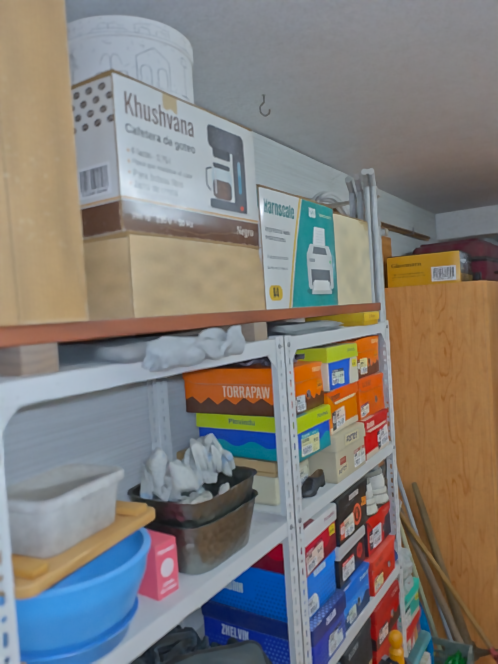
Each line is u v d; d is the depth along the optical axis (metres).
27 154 0.734
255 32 1.294
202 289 1.074
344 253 1.754
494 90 1.755
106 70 0.908
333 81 1.606
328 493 1.448
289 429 1.279
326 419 1.454
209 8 1.180
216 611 1.480
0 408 0.669
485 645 2.806
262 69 1.496
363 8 1.218
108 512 0.891
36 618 0.723
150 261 0.951
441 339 2.828
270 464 1.360
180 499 1.048
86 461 1.292
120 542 0.959
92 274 0.963
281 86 1.619
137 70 1.009
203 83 1.564
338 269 1.710
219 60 1.427
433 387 2.865
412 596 2.096
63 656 0.747
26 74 0.740
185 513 1.005
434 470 2.889
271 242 1.315
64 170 0.782
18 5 0.731
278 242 1.345
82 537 0.837
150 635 0.871
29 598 0.713
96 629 0.769
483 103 1.867
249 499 1.147
